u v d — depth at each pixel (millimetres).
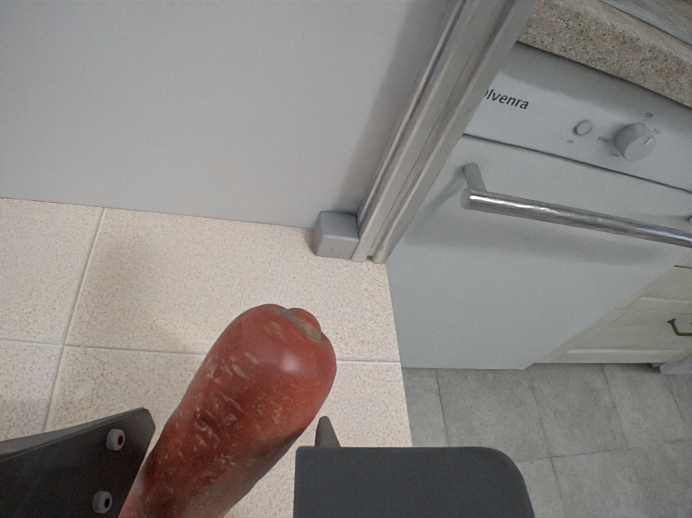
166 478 123
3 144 256
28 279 268
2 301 255
